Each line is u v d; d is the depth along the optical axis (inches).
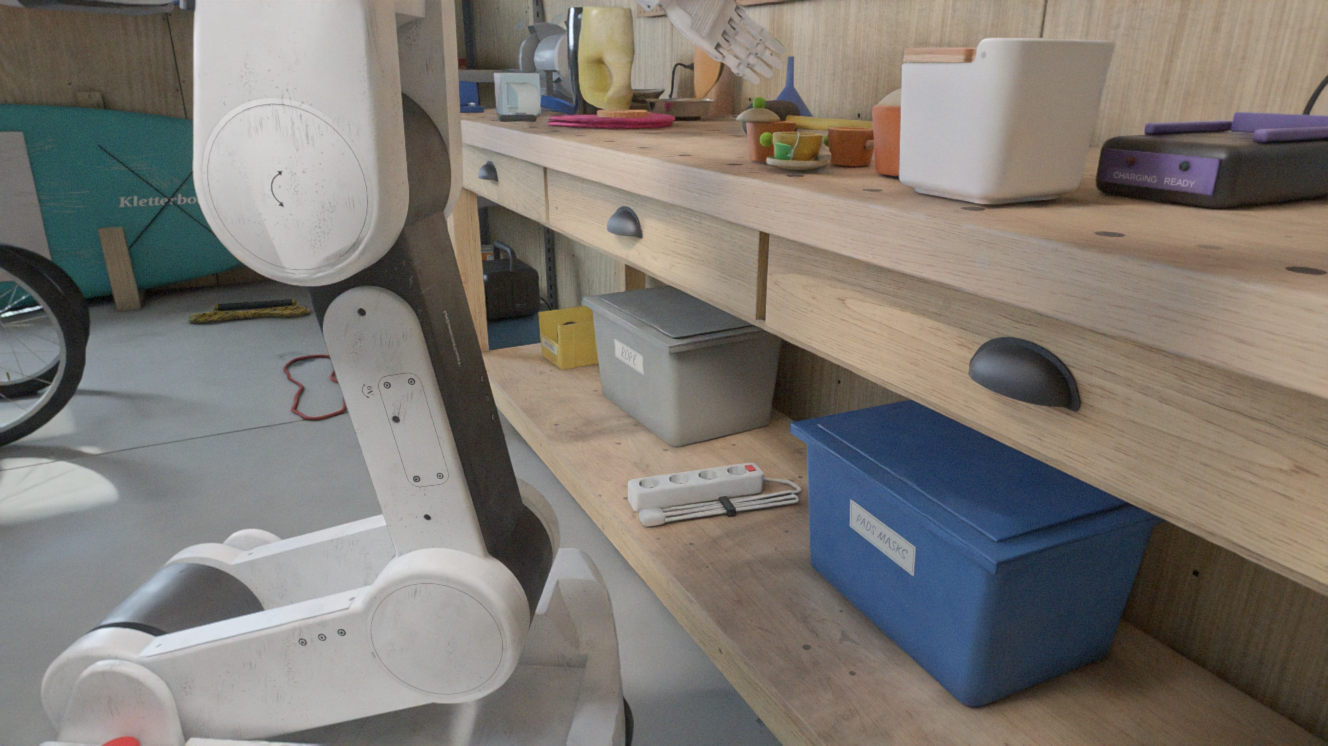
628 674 57.42
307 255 25.59
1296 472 18.79
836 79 65.62
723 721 53.32
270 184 24.90
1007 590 38.16
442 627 30.12
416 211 27.64
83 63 139.58
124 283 141.08
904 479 43.06
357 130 24.16
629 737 46.88
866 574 46.85
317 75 23.70
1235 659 44.51
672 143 48.12
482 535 30.76
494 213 158.80
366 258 25.64
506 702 38.34
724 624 47.28
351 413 28.87
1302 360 16.34
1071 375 23.58
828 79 66.47
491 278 108.91
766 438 71.18
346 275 25.90
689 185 37.12
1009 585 38.07
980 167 25.48
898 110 31.59
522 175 65.12
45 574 68.40
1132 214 24.93
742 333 67.47
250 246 25.62
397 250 27.17
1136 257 19.19
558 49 77.95
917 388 29.32
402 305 27.45
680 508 58.88
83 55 139.25
